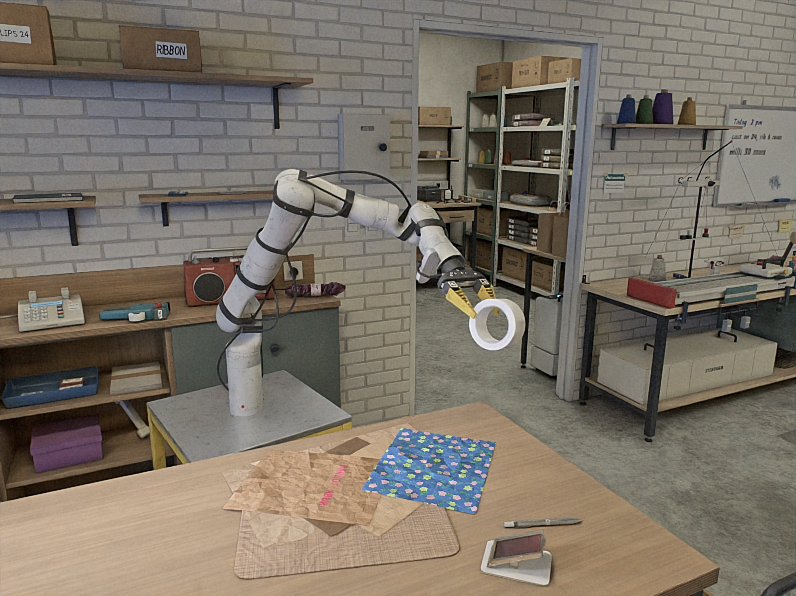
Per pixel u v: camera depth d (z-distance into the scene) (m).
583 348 3.501
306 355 2.424
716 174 3.708
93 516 1.031
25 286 2.226
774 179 3.931
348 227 2.726
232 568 0.908
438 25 2.705
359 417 3.001
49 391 2.106
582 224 3.343
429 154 6.276
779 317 3.527
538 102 6.156
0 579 0.883
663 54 3.308
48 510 1.046
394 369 3.026
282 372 1.964
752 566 2.220
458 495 1.094
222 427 1.588
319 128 2.582
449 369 4.107
